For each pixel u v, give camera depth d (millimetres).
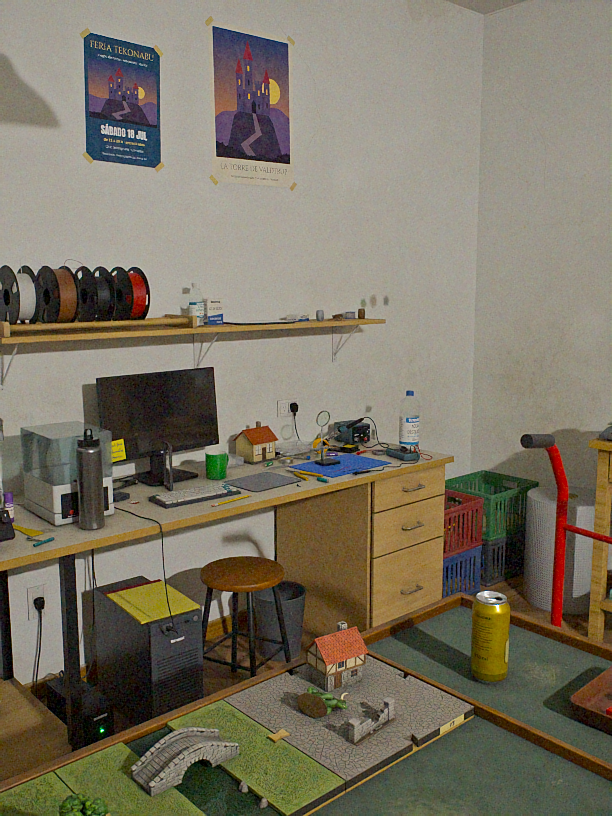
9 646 2692
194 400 2991
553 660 1528
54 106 2655
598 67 3653
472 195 4177
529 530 3677
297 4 3277
